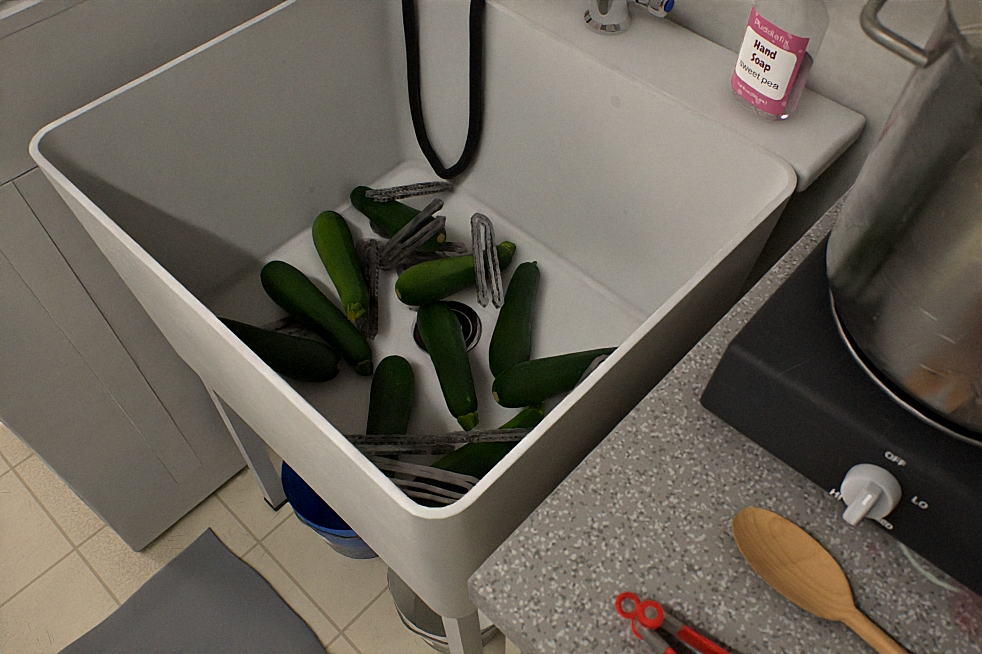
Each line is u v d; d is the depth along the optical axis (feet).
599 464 1.848
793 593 1.645
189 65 2.854
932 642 1.623
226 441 4.706
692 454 1.862
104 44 2.817
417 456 3.058
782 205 2.457
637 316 3.434
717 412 1.849
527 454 1.978
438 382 3.249
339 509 2.858
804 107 2.668
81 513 4.913
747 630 1.635
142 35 2.899
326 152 3.558
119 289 3.476
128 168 2.893
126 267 2.680
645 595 1.675
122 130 2.800
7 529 4.859
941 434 1.619
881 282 1.533
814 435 1.707
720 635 1.629
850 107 2.736
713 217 2.838
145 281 2.561
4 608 4.592
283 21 3.041
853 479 1.633
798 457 1.757
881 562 1.716
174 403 4.170
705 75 2.768
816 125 2.616
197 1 2.981
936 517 1.606
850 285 1.637
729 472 1.836
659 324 2.195
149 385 3.950
